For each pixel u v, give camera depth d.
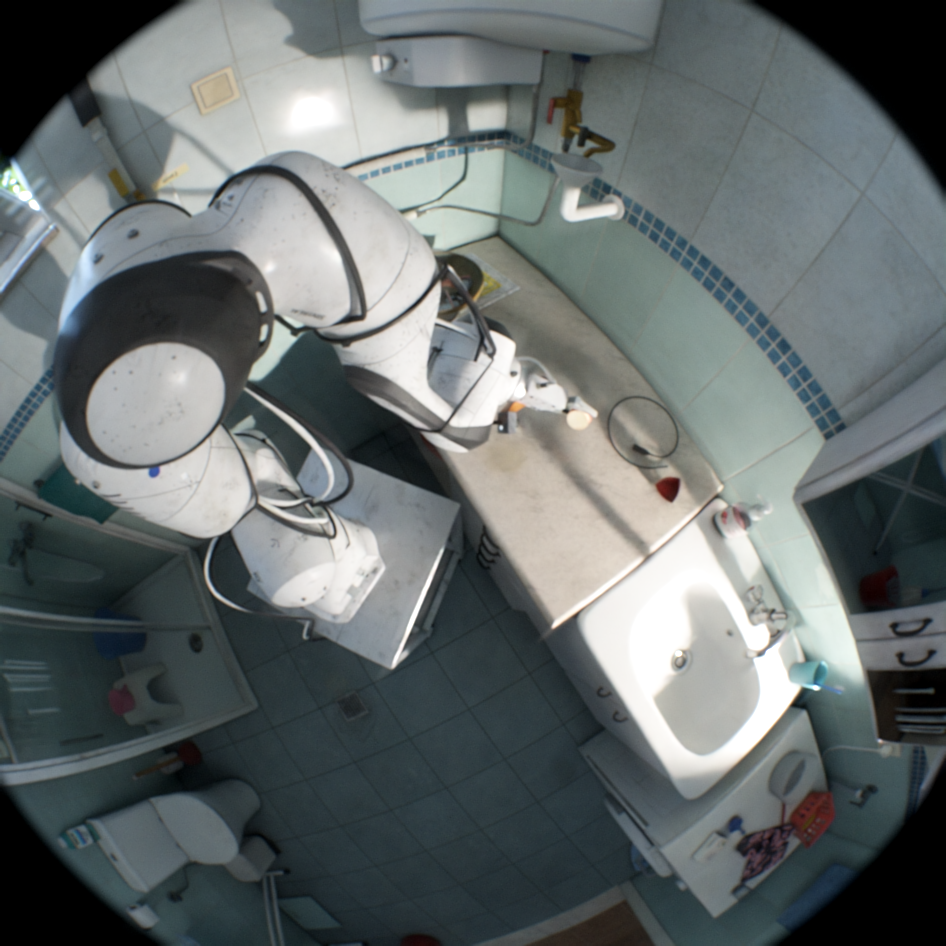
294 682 1.360
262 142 0.422
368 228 0.173
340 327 0.231
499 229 0.987
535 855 1.068
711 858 0.411
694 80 0.232
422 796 1.196
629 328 0.784
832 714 0.508
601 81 0.358
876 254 0.189
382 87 0.429
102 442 0.097
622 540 0.696
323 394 1.263
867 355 0.284
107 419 0.091
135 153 0.260
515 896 0.963
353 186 0.157
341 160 0.559
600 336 0.862
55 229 0.234
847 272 0.252
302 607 0.389
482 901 0.953
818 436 0.439
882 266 0.189
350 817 1.137
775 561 0.653
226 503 0.272
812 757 0.498
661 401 0.803
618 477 0.738
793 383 0.448
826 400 0.395
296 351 1.009
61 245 0.274
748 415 0.584
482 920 0.892
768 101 0.169
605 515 0.712
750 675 0.640
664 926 0.514
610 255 0.689
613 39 0.165
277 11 0.158
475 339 0.414
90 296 0.074
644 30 0.147
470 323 0.423
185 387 0.112
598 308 0.841
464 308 0.799
